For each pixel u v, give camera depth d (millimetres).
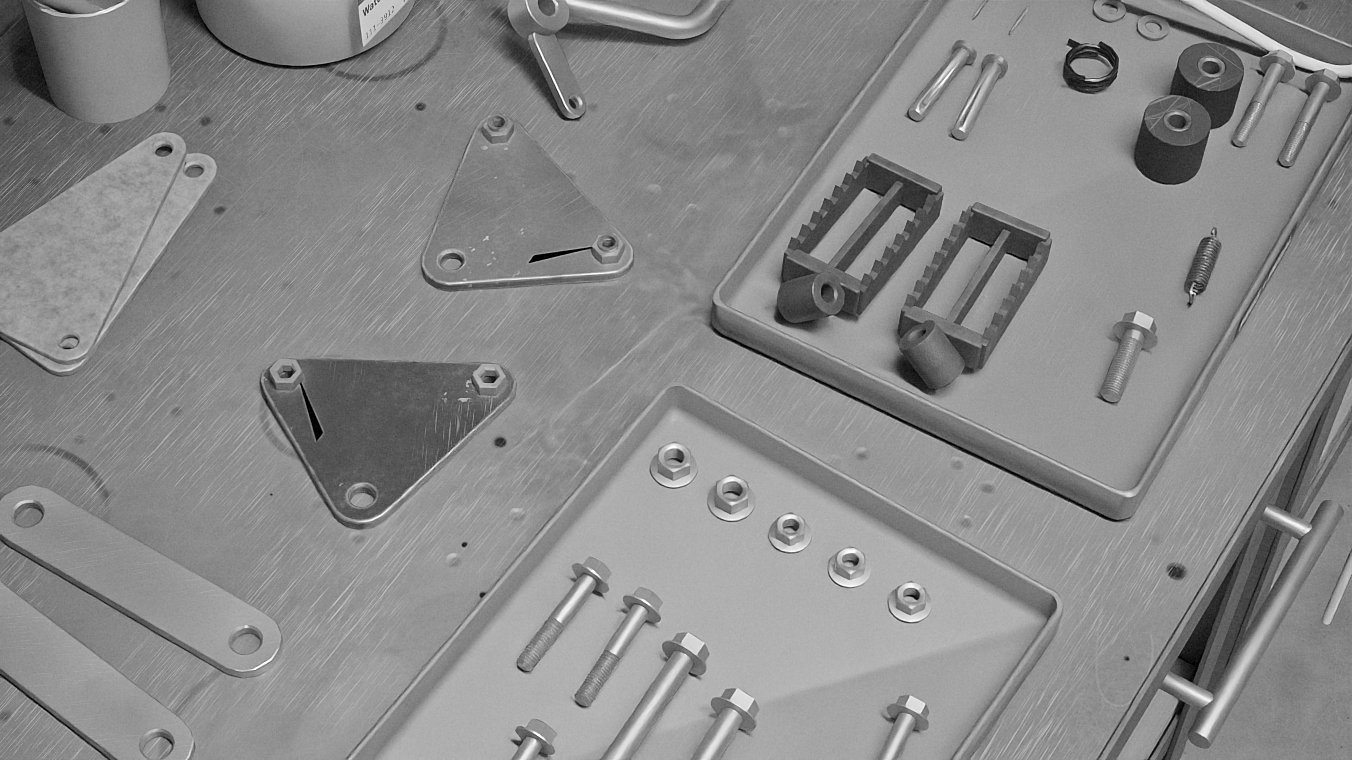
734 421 1125
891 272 1183
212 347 1167
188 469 1128
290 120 1247
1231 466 1137
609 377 1160
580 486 1100
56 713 1051
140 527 1110
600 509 1116
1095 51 1269
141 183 1212
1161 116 1215
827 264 1167
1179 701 1790
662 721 1056
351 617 1086
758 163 1236
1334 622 2079
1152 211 1218
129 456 1131
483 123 1240
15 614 1077
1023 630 1083
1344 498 2149
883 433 1145
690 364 1165
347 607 1088
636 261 1200
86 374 1157
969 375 1160
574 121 1249
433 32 1283
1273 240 1209
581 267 1189
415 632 1082
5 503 1109
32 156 1232
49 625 1074
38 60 1268
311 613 1086
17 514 1111
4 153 1232
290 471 1128
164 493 1120
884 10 1296
